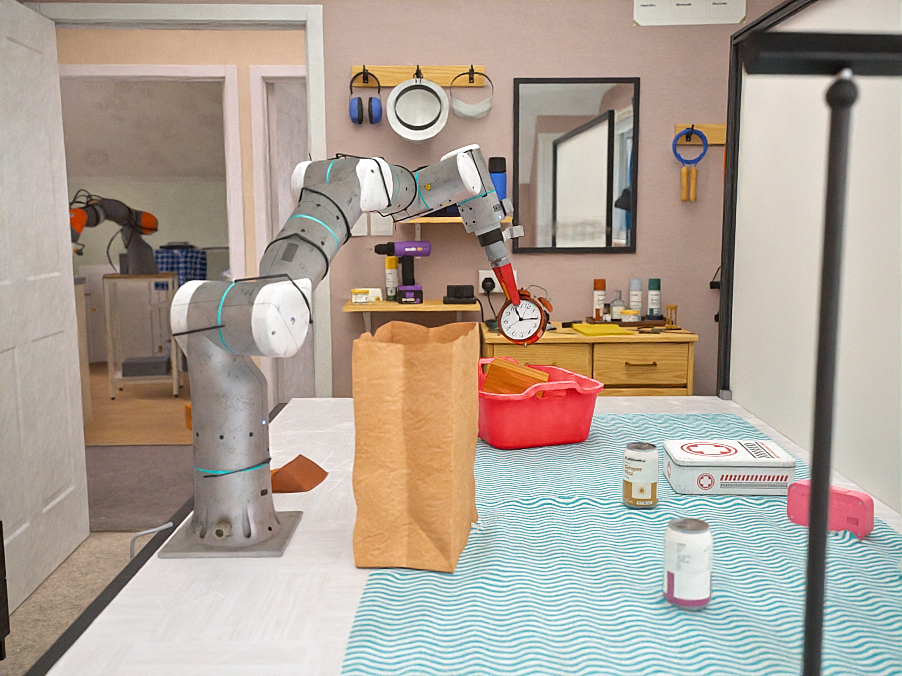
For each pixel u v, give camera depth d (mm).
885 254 1688
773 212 2277
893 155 1658
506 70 3432
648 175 3498
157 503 4061
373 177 1673
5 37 2958
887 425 1684
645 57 3435
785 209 2194
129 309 7812
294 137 5421
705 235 3535
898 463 1644
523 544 1492
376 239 3512
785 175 2194
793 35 728
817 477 789
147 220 6255
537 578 1354
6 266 2947
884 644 1151
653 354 3152
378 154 3467
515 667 1092
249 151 4824
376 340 1482
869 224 1753
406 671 1084
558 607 1255
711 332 3589
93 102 6991
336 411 2500
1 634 2611
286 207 5186
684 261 3548
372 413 1361
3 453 2897
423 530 1388
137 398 6363
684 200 3454
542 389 2022
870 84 1750
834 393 778
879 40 740
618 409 2507
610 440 2165
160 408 6032
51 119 3318
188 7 3364
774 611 1243
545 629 1190
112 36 4729
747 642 1154
